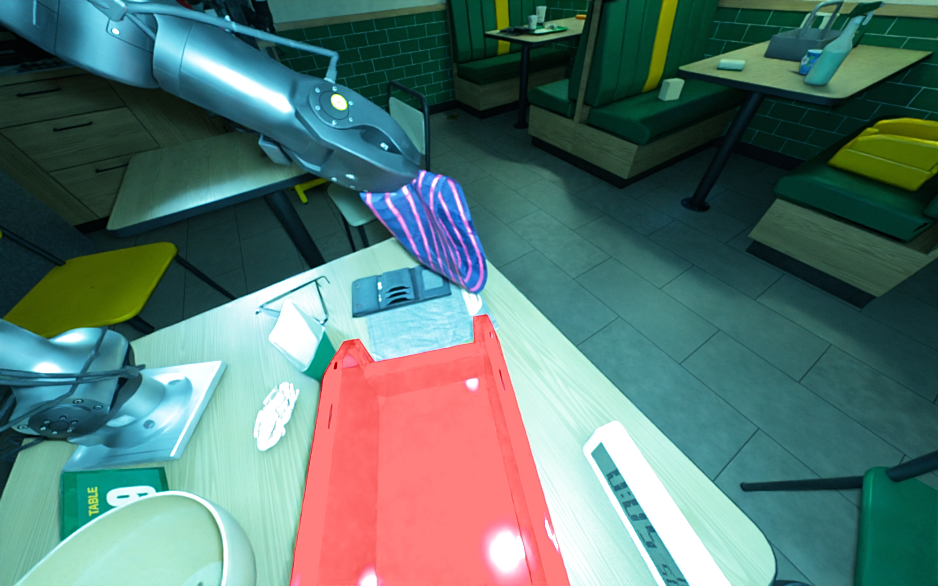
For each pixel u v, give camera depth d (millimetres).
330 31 2560
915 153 1176
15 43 1722
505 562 317
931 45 1581
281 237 1976
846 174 1332
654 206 2020
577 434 402
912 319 1340
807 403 1119
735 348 1284
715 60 1669
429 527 340
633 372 1232
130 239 2040
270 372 486
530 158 2587
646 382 1201
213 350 519
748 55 1710
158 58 218
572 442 395
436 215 339
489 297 572
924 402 1102
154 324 1523
